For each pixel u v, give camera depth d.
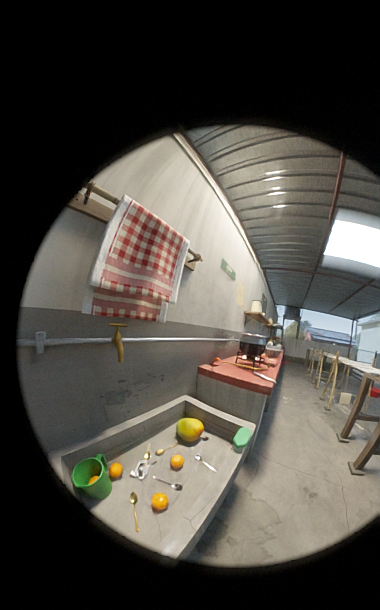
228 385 0.766
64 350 0.179
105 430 0.290
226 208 0.729
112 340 0.308
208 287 0.819
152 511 0.153
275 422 1.313
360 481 0.390
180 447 0.470
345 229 0.952
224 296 1.039
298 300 4.566
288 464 0.722
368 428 0.966
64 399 0.169
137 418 0.434
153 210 0.307
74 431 0.177
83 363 0.241
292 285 3.388
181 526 0.105
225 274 0.982
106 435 0.273
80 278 0.187
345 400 1.691
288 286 3.546
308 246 1.587
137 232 0.243
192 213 0.491
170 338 0.578
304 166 0.397
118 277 0.250
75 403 0.203
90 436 0.227
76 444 0.163
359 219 0.676
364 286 1.856
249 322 1.790
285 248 1.876
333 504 0.311
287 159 0.378
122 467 0.242
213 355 1.039
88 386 0.255
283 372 3.671
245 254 1.275
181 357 0.705
